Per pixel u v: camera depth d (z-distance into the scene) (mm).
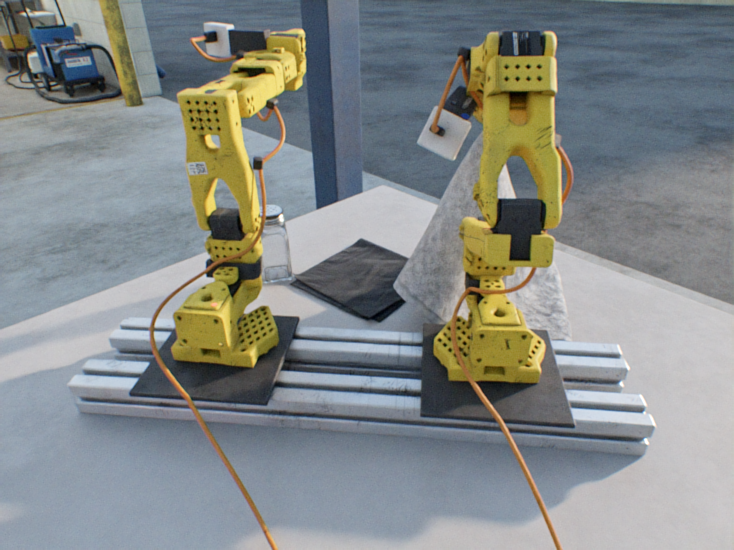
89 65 5105
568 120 4168
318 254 817
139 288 741
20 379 584
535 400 480
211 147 504
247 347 526
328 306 695
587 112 4361
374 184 3081
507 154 398
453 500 446
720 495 447
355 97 1589
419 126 4102
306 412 511
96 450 498
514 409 471
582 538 416
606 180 3070
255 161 512
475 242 443
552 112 401
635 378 569
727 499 444
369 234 873
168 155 3591
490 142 400
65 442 507
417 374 559
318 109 1590
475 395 487
